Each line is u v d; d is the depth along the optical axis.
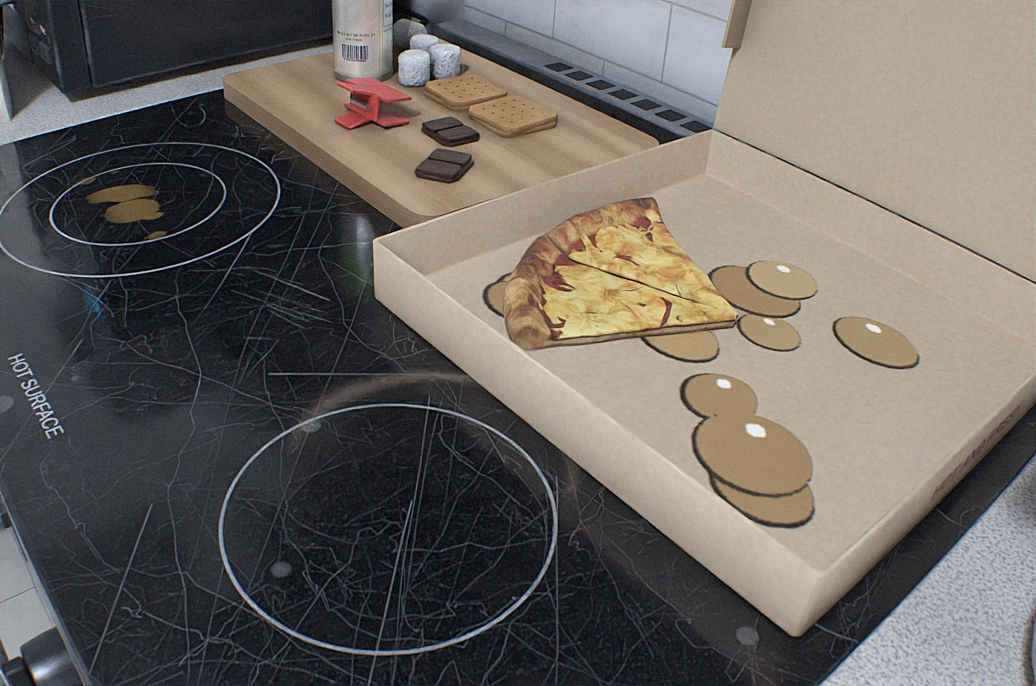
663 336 0.551
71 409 0.471
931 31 0.571
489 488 0.443
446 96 0.797
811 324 0.571
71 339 0.522
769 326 0.566
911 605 0.390
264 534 0.409
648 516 0.426
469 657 0.362
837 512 0.434
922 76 0.584
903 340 0.561
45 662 0.390
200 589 0.381
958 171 0.580
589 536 0.420
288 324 0.547
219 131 0.782
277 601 0.379
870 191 0.635
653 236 0.635
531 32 0.944
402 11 1.102
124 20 0.816
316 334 0.540
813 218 0.678
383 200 0.661
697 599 0.391
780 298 0.594
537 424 0.475
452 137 0.729
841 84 0.633
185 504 0.421
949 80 0.570
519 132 0.752
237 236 0.631
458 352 0.514
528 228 0.637
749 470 0.456
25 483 0.423
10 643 1.354
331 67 0.876
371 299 0.574
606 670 0.359
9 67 0.918
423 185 0.669
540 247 0.592
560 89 0.871
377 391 0.499
